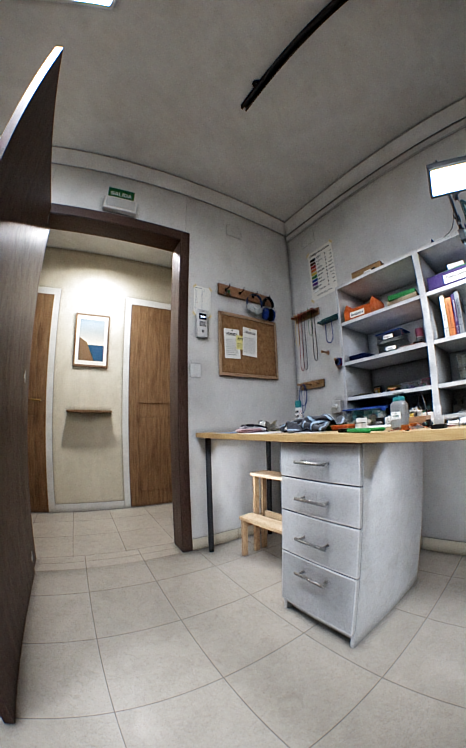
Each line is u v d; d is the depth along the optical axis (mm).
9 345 970
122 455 2885
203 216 2207
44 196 1202
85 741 374
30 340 1517
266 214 2514
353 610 808
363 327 1737
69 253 2735
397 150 1558
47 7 510
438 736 290
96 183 1712
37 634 762
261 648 876
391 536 963
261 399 2326
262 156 1850
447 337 1121
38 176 964
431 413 1132
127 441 2917
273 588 1322
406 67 939
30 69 816
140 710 549
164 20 819
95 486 2679
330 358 2241
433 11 511
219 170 1983
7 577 717
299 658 797
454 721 305
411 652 667
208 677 729
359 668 681
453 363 1347
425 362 1512
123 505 2806
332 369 2220
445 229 1355
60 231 2408
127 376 2995
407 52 837
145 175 1904
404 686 529
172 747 430
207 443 1899
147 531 2179
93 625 933
